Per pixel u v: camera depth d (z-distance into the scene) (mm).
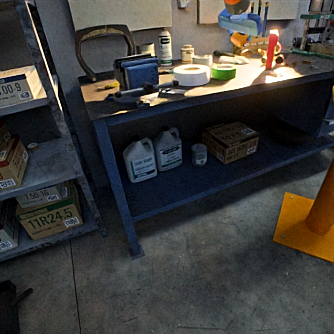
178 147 1467
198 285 1093
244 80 957
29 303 1049
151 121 1622
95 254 1272
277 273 1106
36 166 1127
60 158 1173
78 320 985
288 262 1148
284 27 1631
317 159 1865
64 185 1270
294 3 1507
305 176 1698
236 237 1308
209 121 1836
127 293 1080
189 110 1702
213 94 848
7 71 853
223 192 1625
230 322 942
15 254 1167
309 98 1344
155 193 1345
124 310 1014
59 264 1226
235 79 974
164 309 1009
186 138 1834
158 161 1464
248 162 1532
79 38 967
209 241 1301
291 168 1791
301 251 1186
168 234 1362
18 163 1046
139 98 781
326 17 1279
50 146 1289
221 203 1539
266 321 931
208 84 931
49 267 1212
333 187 1061
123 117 786
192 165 1546
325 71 1044
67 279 1151
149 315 990
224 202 1545
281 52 1347
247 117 1984
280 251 1206
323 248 1178
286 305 976
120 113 741
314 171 1739
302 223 1329
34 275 1173
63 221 1242
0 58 1056
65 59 1186
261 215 1426
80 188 1577
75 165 1032
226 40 1508
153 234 1368
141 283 1120
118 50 1275
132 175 1398
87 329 950
